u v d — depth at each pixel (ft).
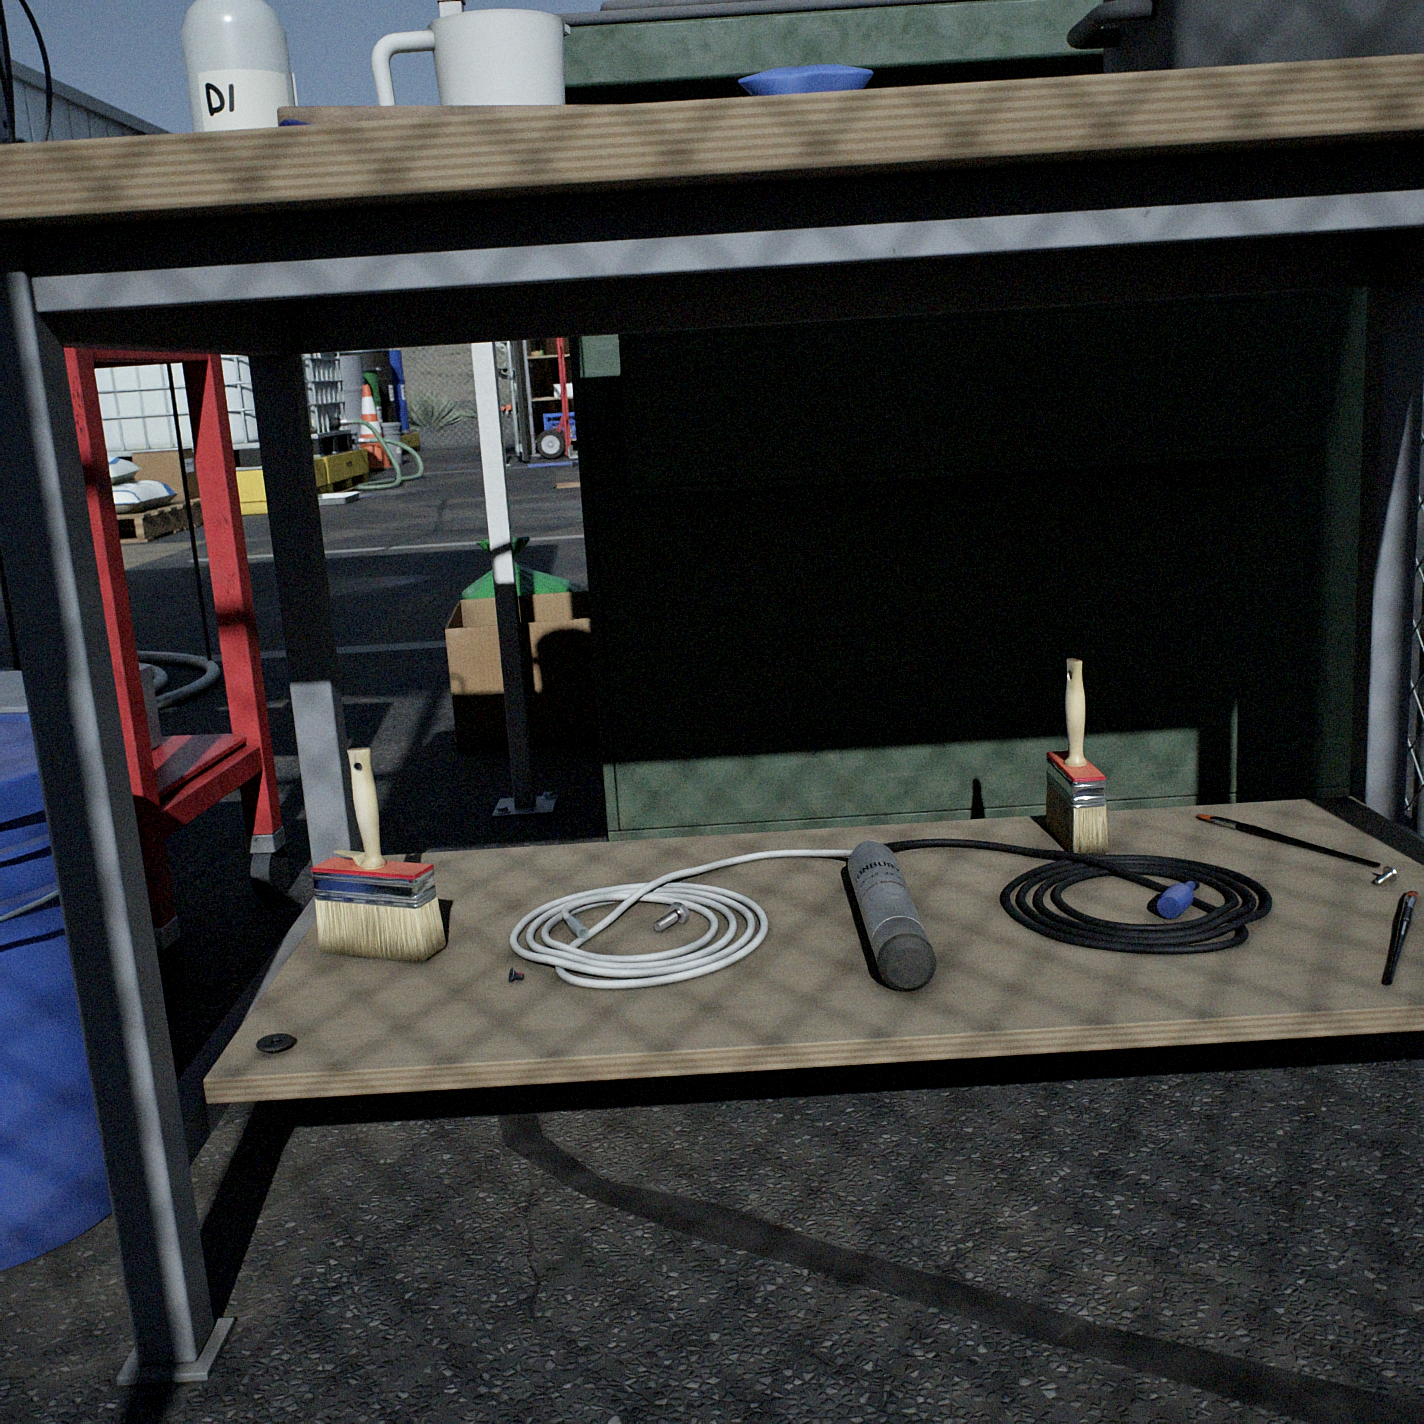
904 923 3.669
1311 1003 3.407
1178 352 5.112
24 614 2.869
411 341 4.510
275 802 6.220
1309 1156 3.817
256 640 6.091
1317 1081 4.199
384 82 4.008
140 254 2.740
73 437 2.896
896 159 2.576
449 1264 3.582
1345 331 5.420
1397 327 4.494
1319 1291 3.275
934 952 3.836
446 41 3.987
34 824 3.557
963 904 4.161
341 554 19.971
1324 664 5.695
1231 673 5.700
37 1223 3.697
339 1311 3.425
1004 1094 4.237
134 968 3.037
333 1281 3.542
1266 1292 3.283
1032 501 5.547
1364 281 4.495
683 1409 3.028
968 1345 3.169
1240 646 5.677
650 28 5.081
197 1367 3.225
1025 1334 3.191
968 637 5.660
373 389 47.546
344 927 4.041
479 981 3.834
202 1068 3.583
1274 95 2.557
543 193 2.679
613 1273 3.504
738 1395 3.059
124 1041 3.068
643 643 5.654
